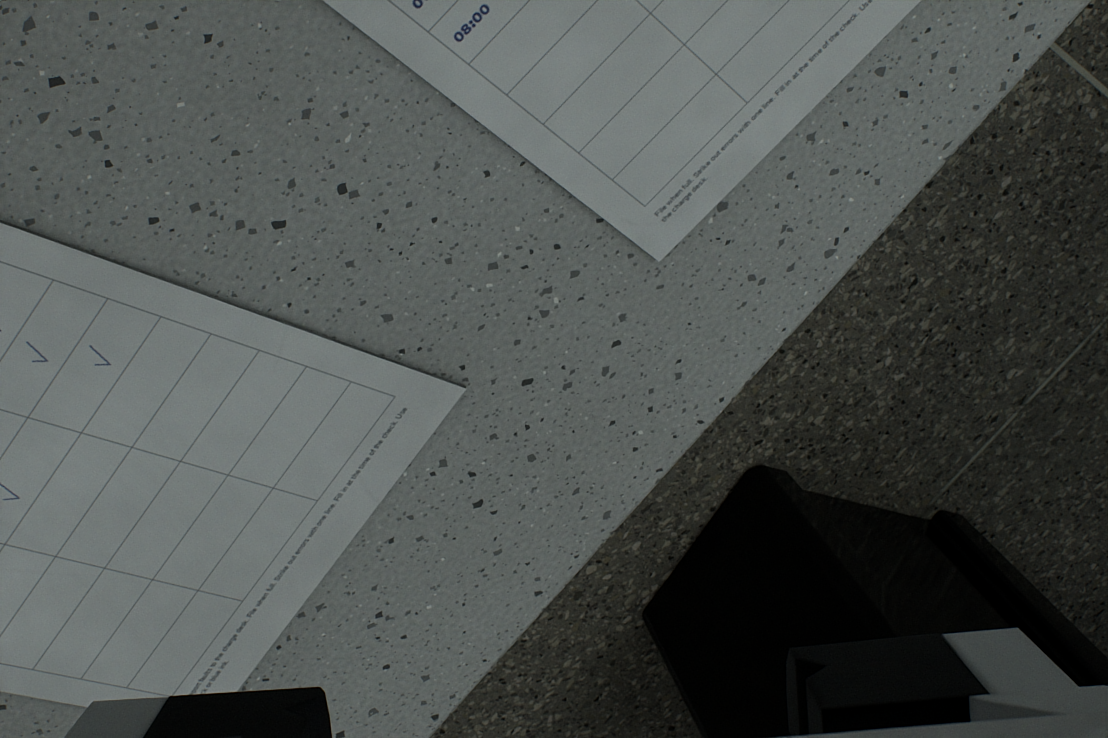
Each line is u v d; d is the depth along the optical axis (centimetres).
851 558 181.5
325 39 51.6
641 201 59.5
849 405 190.8
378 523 63.5
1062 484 214.1
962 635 12.5
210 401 57.3
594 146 57.4
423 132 54.8
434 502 64.0
